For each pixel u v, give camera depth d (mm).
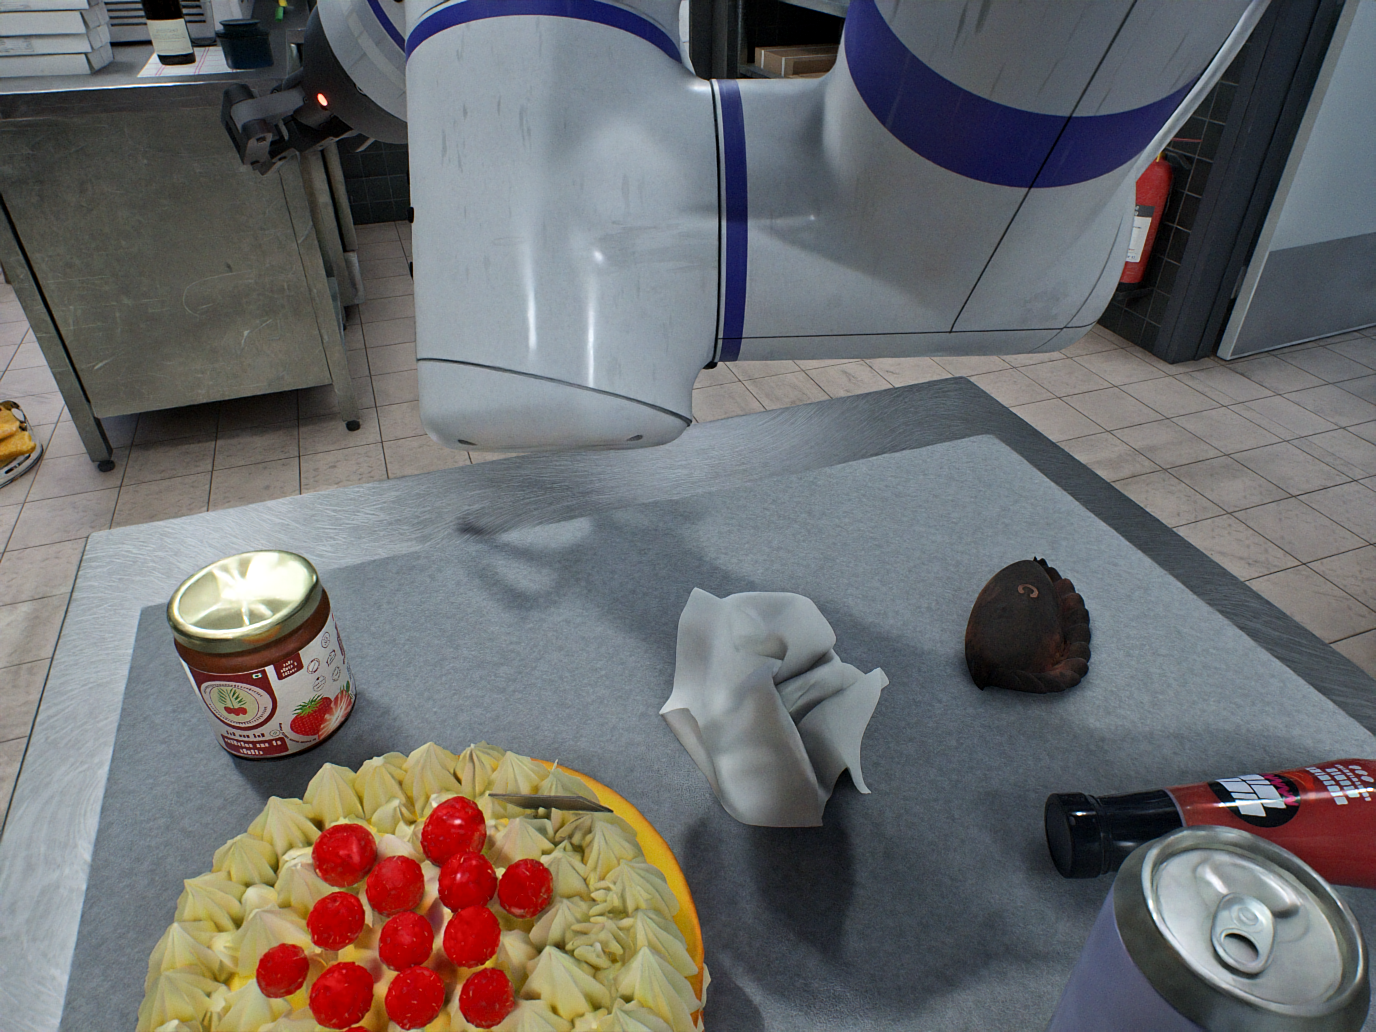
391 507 641
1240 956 247
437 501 647
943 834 420
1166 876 266
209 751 458
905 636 529
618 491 658
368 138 549
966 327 321
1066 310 316
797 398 2683
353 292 3071
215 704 421
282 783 442
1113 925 265
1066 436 2507
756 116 295
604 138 290
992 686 497
